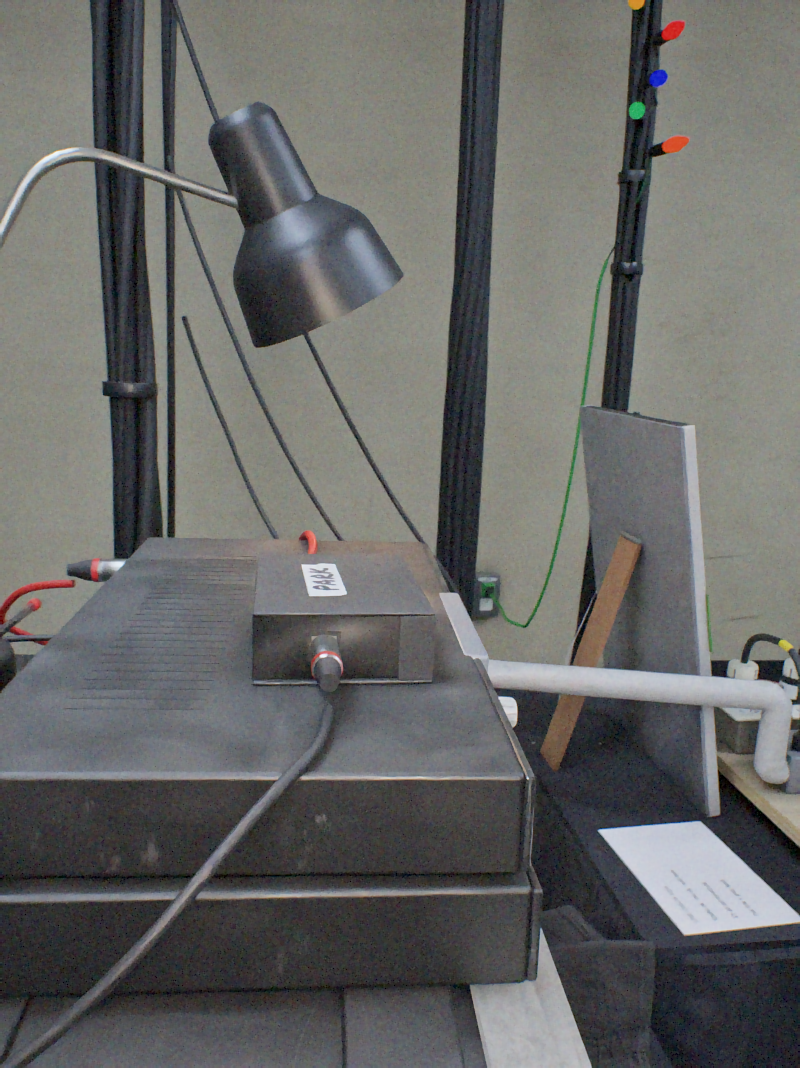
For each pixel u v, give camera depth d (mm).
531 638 2593
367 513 2455
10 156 2165
